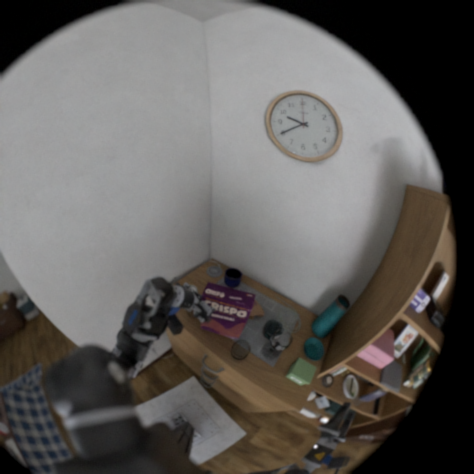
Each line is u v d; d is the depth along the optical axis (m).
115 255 0.538
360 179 0.243
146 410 0.503
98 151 0.333
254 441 0.495
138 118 0.352
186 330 0.586
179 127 0.468
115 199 0.451
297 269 0.590
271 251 0.661
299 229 0.516
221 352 0.499
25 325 1.181
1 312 0.829
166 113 0.400
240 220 0.718
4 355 0.674
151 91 0.311
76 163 0.305
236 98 0.391
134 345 0.301
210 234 0.915
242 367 0.441
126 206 0.491
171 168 0.544
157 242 0.660
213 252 0.967
